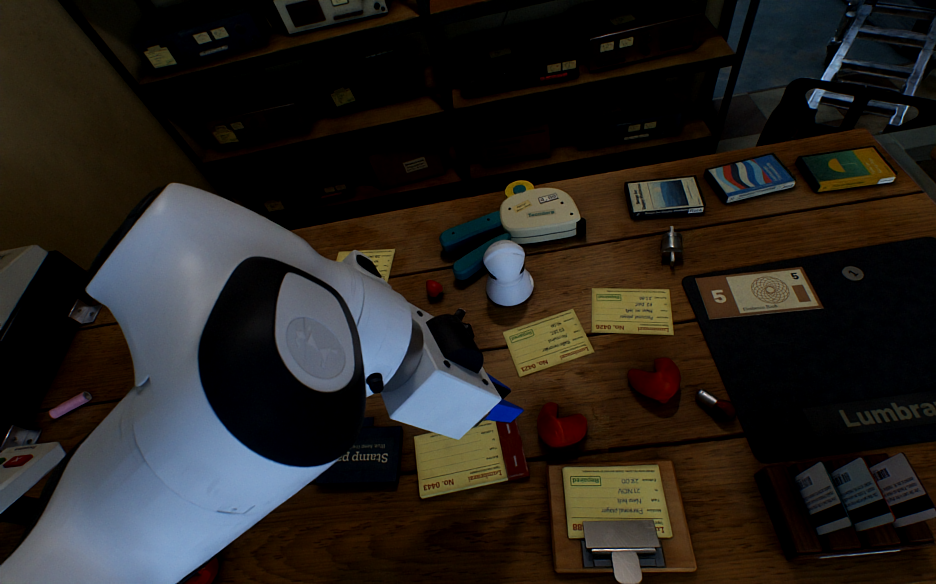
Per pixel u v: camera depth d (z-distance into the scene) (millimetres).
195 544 215
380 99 1857
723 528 473
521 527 511
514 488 536
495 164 2075
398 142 1990
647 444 536
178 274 211
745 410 532
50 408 742
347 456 583
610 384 584
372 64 1742
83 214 1368
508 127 1934
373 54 1741
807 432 506
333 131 1849
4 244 1138
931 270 582
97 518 205
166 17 1625
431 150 1996
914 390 508
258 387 183
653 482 495
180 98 1878
